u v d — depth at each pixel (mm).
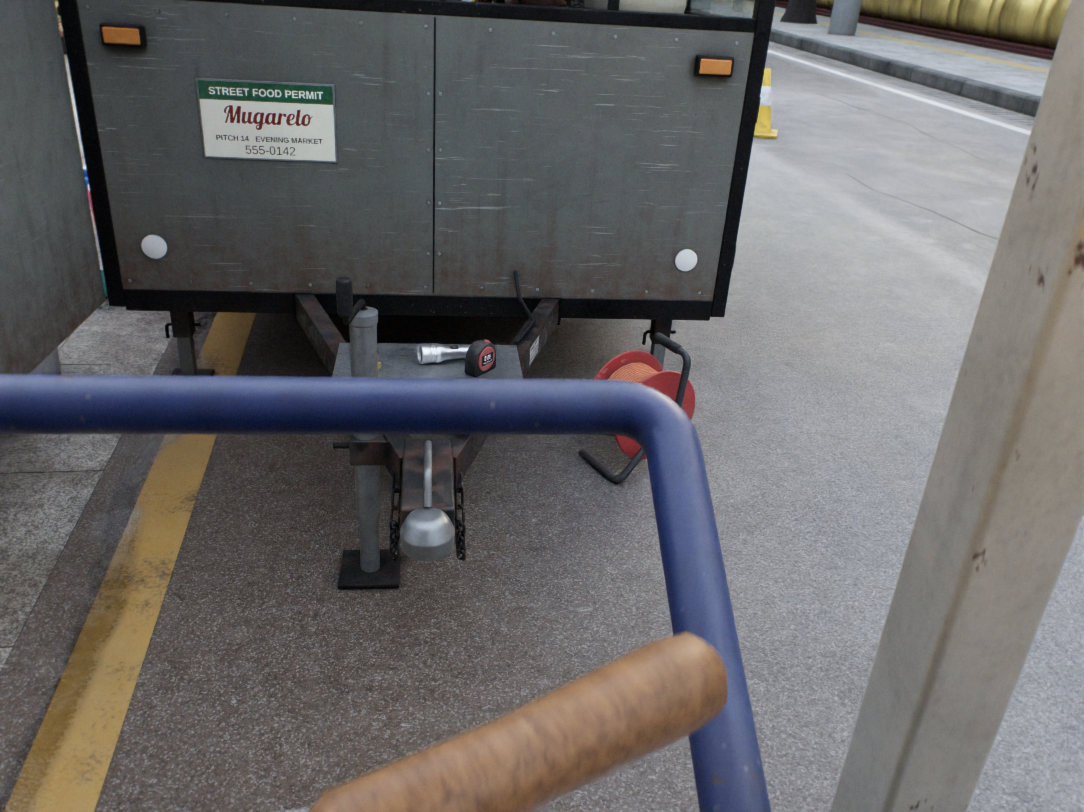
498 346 2094
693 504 479
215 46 2060
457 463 1669
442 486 1558
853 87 9369
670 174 2300
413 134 2191
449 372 1955
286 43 2072
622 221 2343
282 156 2181
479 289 2387
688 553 464
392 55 2106
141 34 2012
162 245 2244
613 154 2262
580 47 2140
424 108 2166
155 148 2146
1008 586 272
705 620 444
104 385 484
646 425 512
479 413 505
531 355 2173
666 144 2264
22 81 1847
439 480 1574
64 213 2047
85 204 2155
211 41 2054
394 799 199
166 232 2238
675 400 2199
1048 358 237
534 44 2126
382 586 1817
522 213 2306
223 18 2035
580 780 223
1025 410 244
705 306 2474
